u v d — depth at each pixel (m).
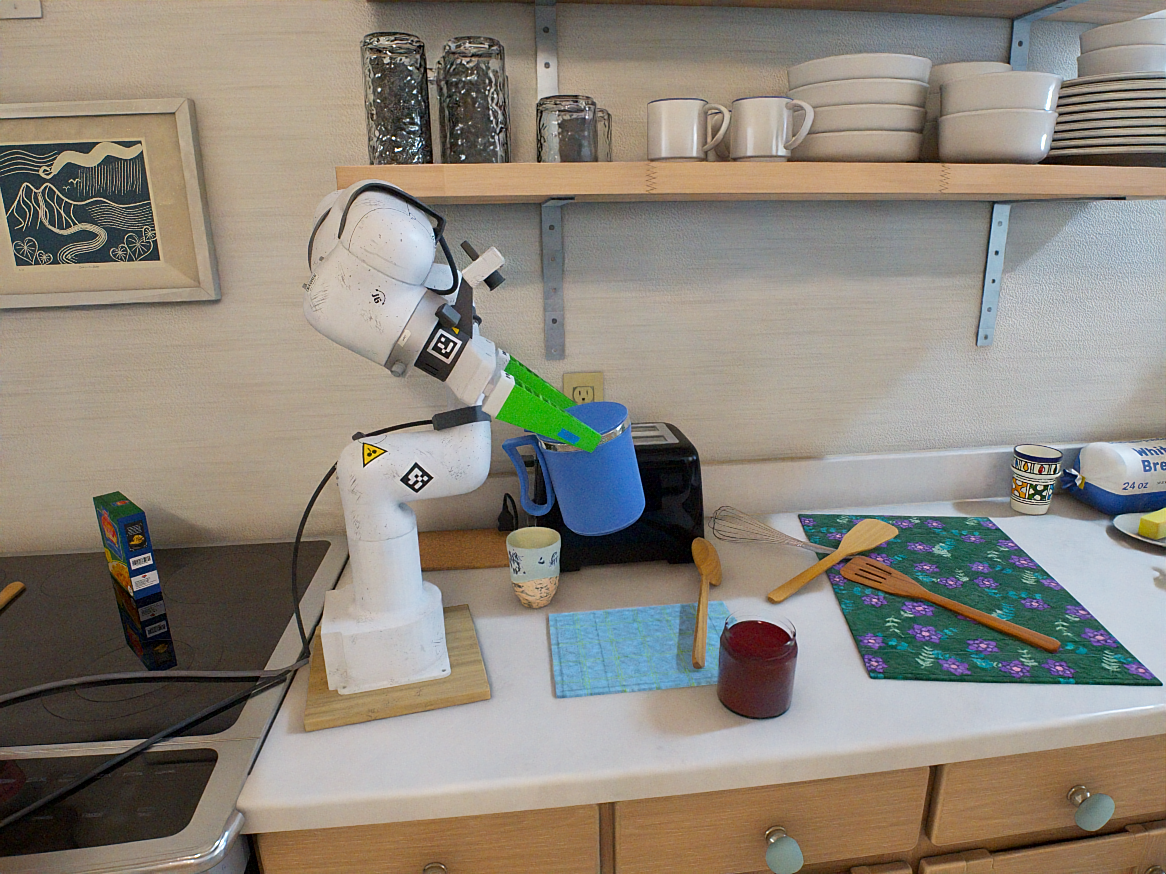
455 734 0.767
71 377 1.148
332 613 0.840
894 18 1.140
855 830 0.794
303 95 1.075
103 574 1.108
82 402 1.161
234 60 1.050
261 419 1.204
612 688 0.834
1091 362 1.354
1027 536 1.218
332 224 0.637
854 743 0.742
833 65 0.967
